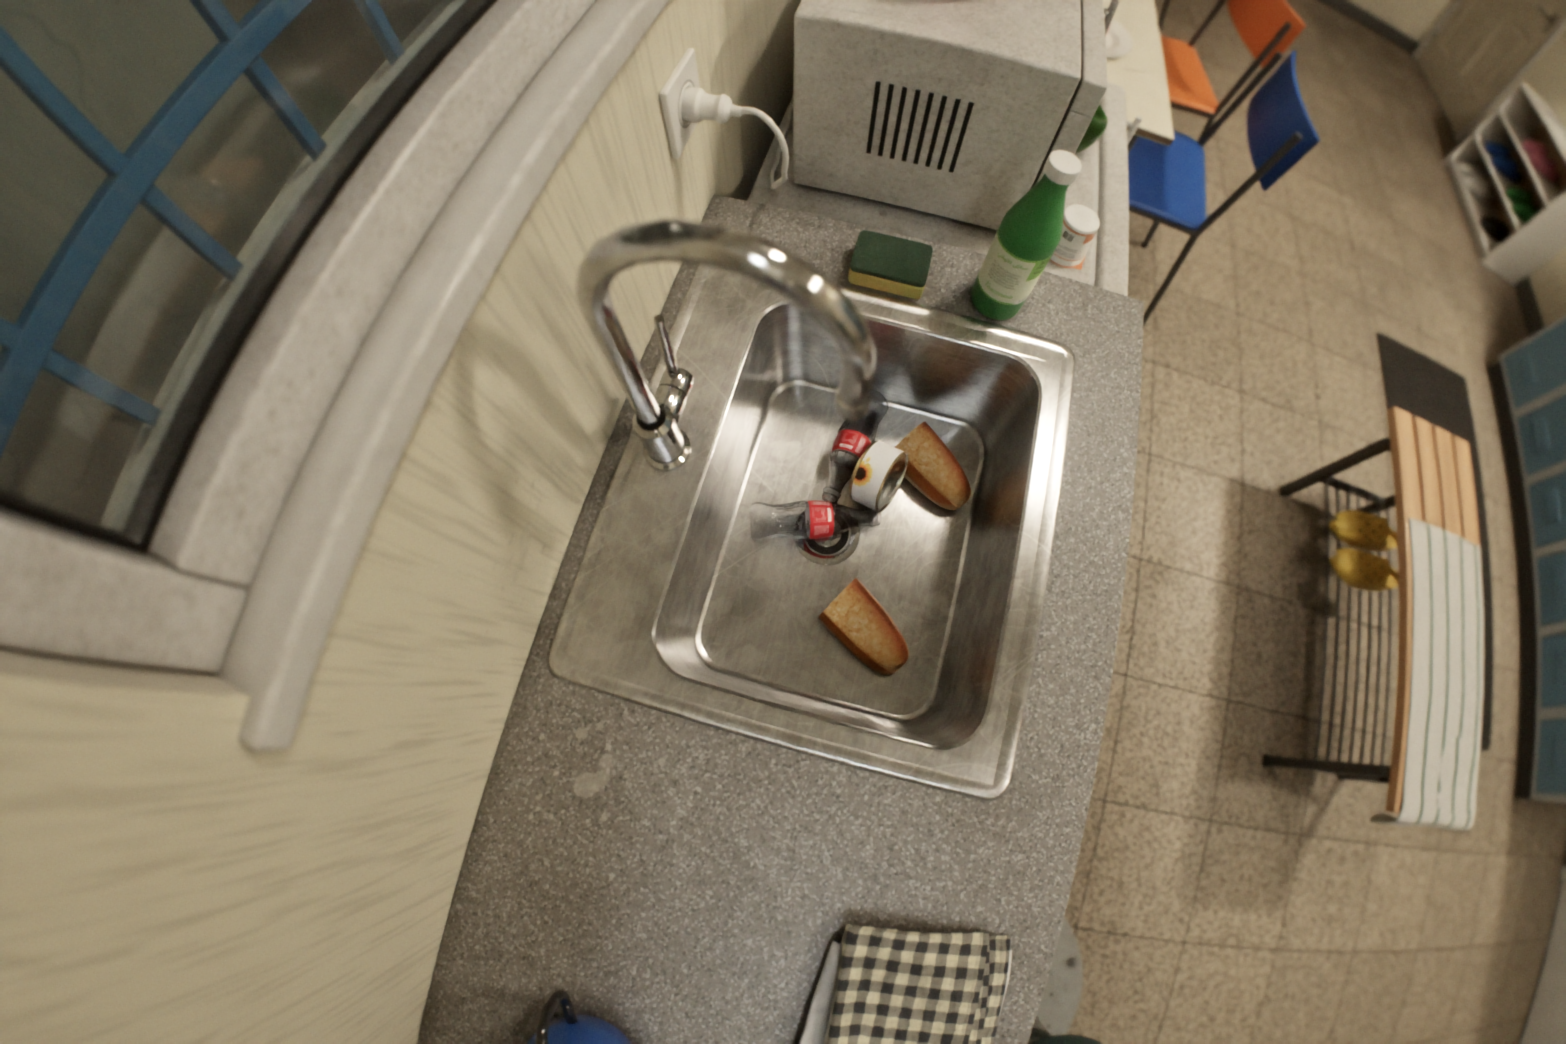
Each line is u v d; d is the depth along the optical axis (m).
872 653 0.712
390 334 0.312
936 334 0.686
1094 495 0.630
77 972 0.141
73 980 0.138
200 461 0.237
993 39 0.544
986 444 0.820
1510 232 1.882
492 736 0.544
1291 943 1.216
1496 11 1.636
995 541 0.684
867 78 0.610
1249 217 1.890
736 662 0.747
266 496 0.268
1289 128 1.011
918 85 0.601
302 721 0.295
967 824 0.537
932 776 0.547
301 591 0.270
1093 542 0.615
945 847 0.531
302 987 0.304
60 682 0.151
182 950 0.207
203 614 0.240
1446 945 1.155
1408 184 2.028
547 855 0.529
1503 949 1.113
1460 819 0.882
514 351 0.428
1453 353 1.749
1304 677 1.423
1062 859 0.525
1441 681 0.976
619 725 0.565
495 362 0.408
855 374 0.368
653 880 0.524
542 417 0.497
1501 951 1.113
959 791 0.543
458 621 0.445
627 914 0.514
